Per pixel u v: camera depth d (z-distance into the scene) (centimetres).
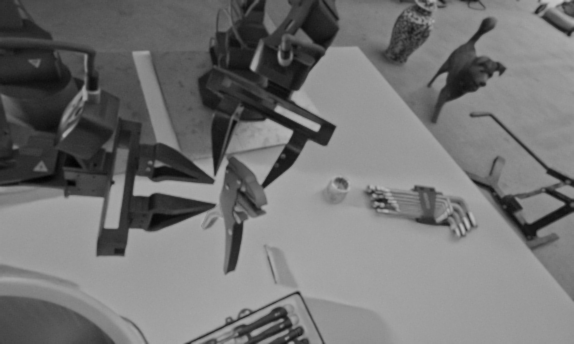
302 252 61.1
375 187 73.6
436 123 244.3
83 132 23.7
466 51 235.4
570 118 309.9
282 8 291.6
